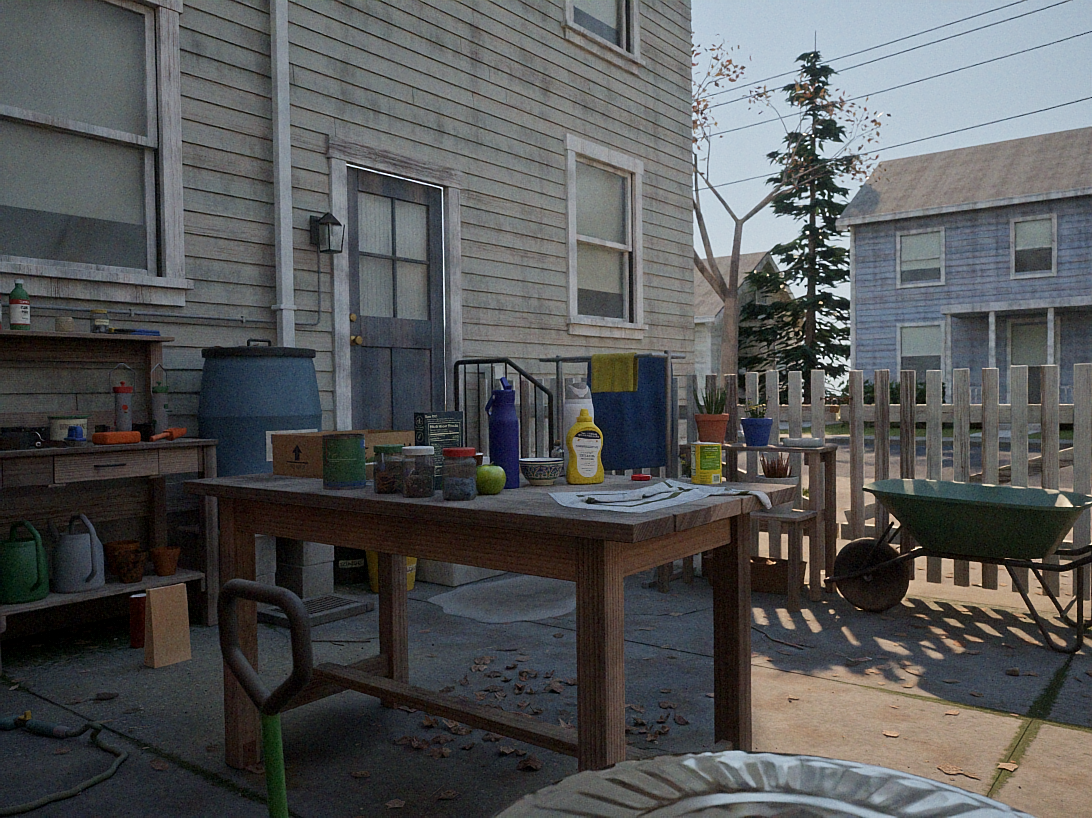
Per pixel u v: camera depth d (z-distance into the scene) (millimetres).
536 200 6683
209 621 3961
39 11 4017
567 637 3706
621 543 1706
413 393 5748
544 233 6762
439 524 1938
